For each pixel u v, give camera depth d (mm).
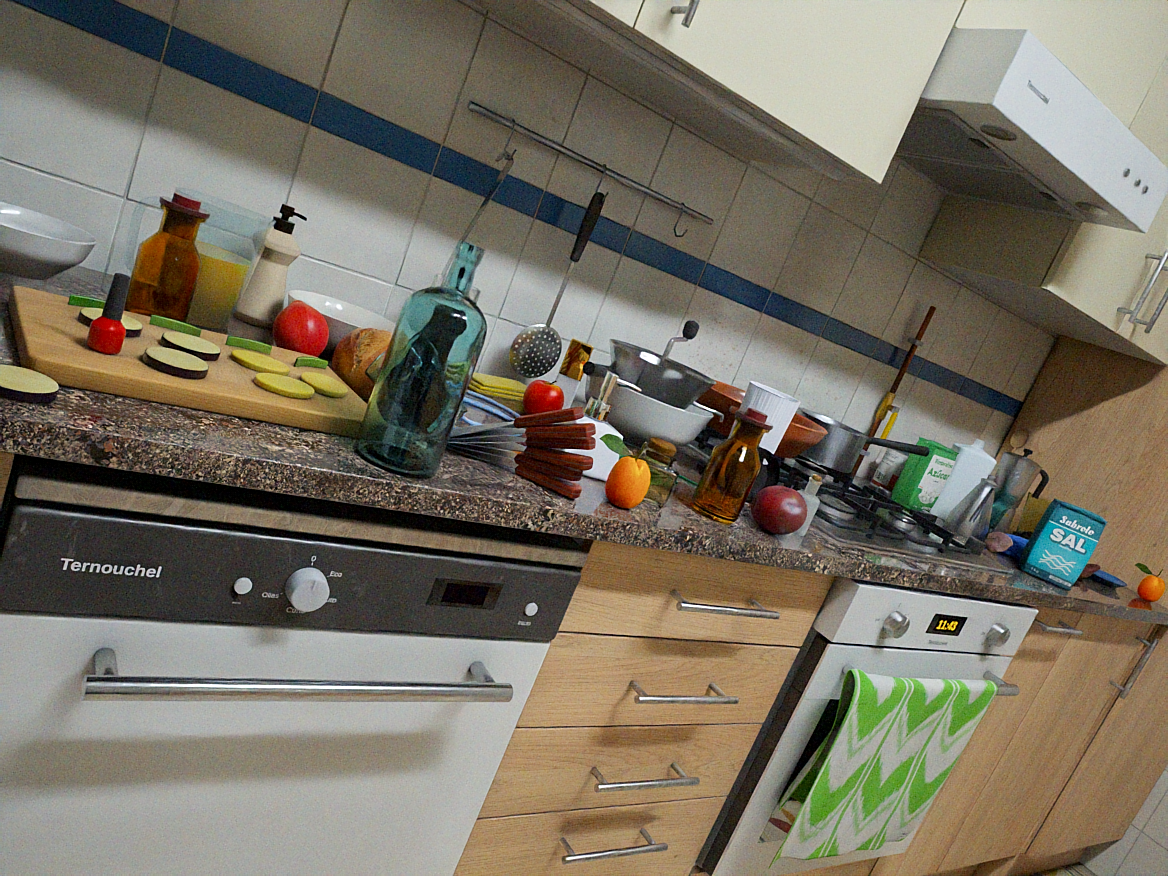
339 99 1276
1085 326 2092
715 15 1155
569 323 1632
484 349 1561
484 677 1006
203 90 1182
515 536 1014
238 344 1009
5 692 762
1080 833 2435
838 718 1381
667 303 1732
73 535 736
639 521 1050
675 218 1662
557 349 1573
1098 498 2333
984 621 1590
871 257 1980
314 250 1341
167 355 837
